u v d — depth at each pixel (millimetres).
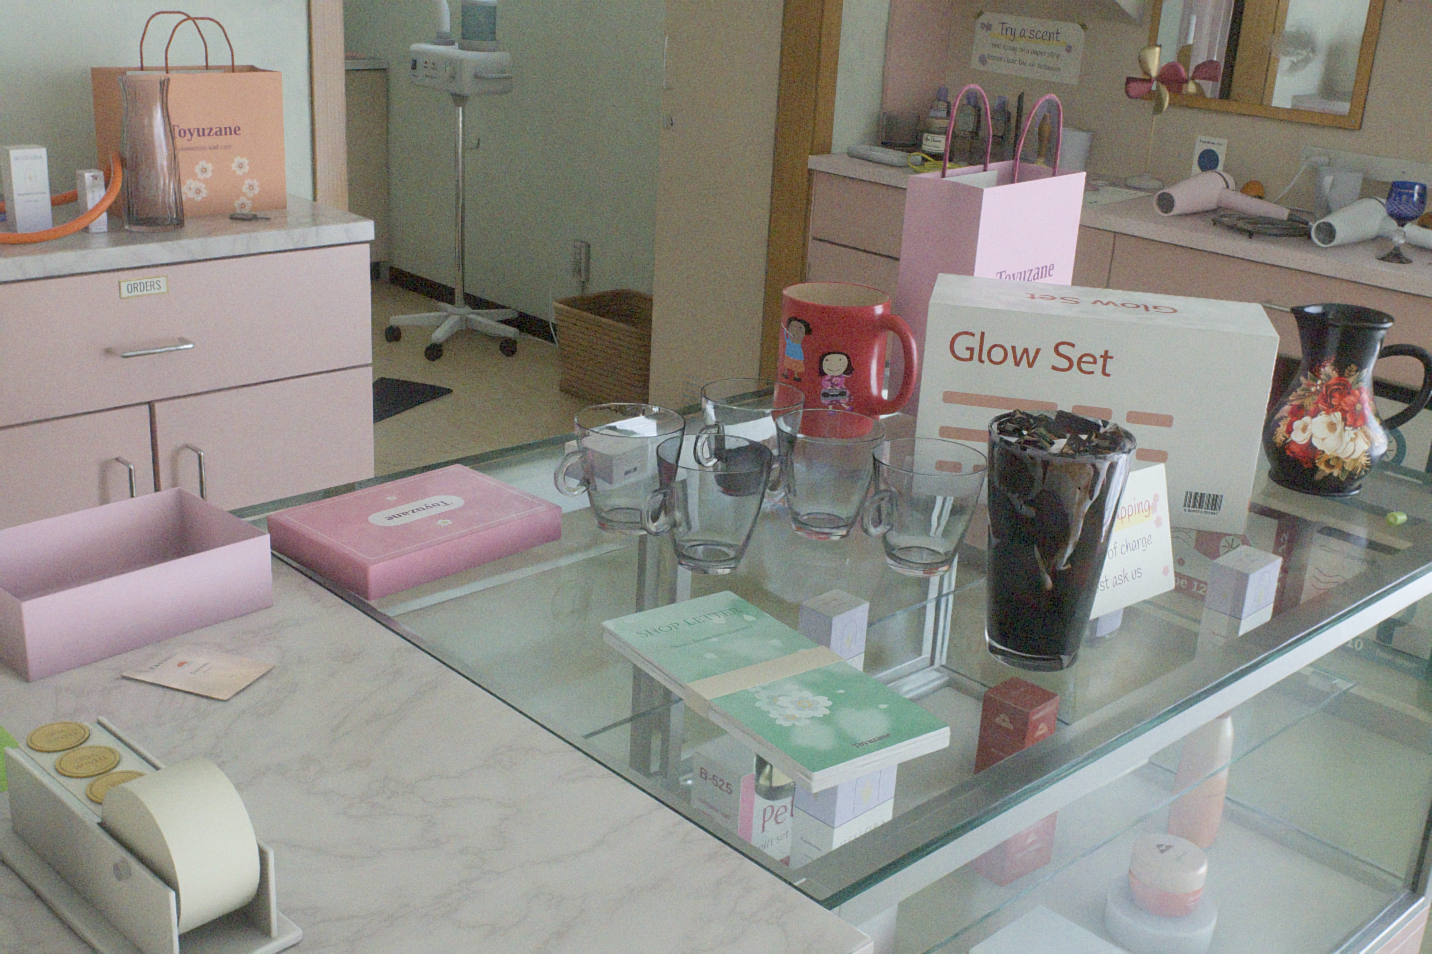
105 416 2099
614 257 4792
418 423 4245
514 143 5046
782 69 3514
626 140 4646
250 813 778
